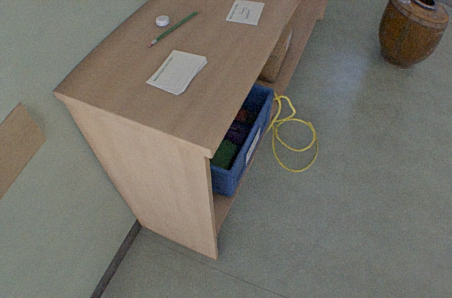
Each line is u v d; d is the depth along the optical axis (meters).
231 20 0.696
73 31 0.574
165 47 0.642
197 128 0.519
